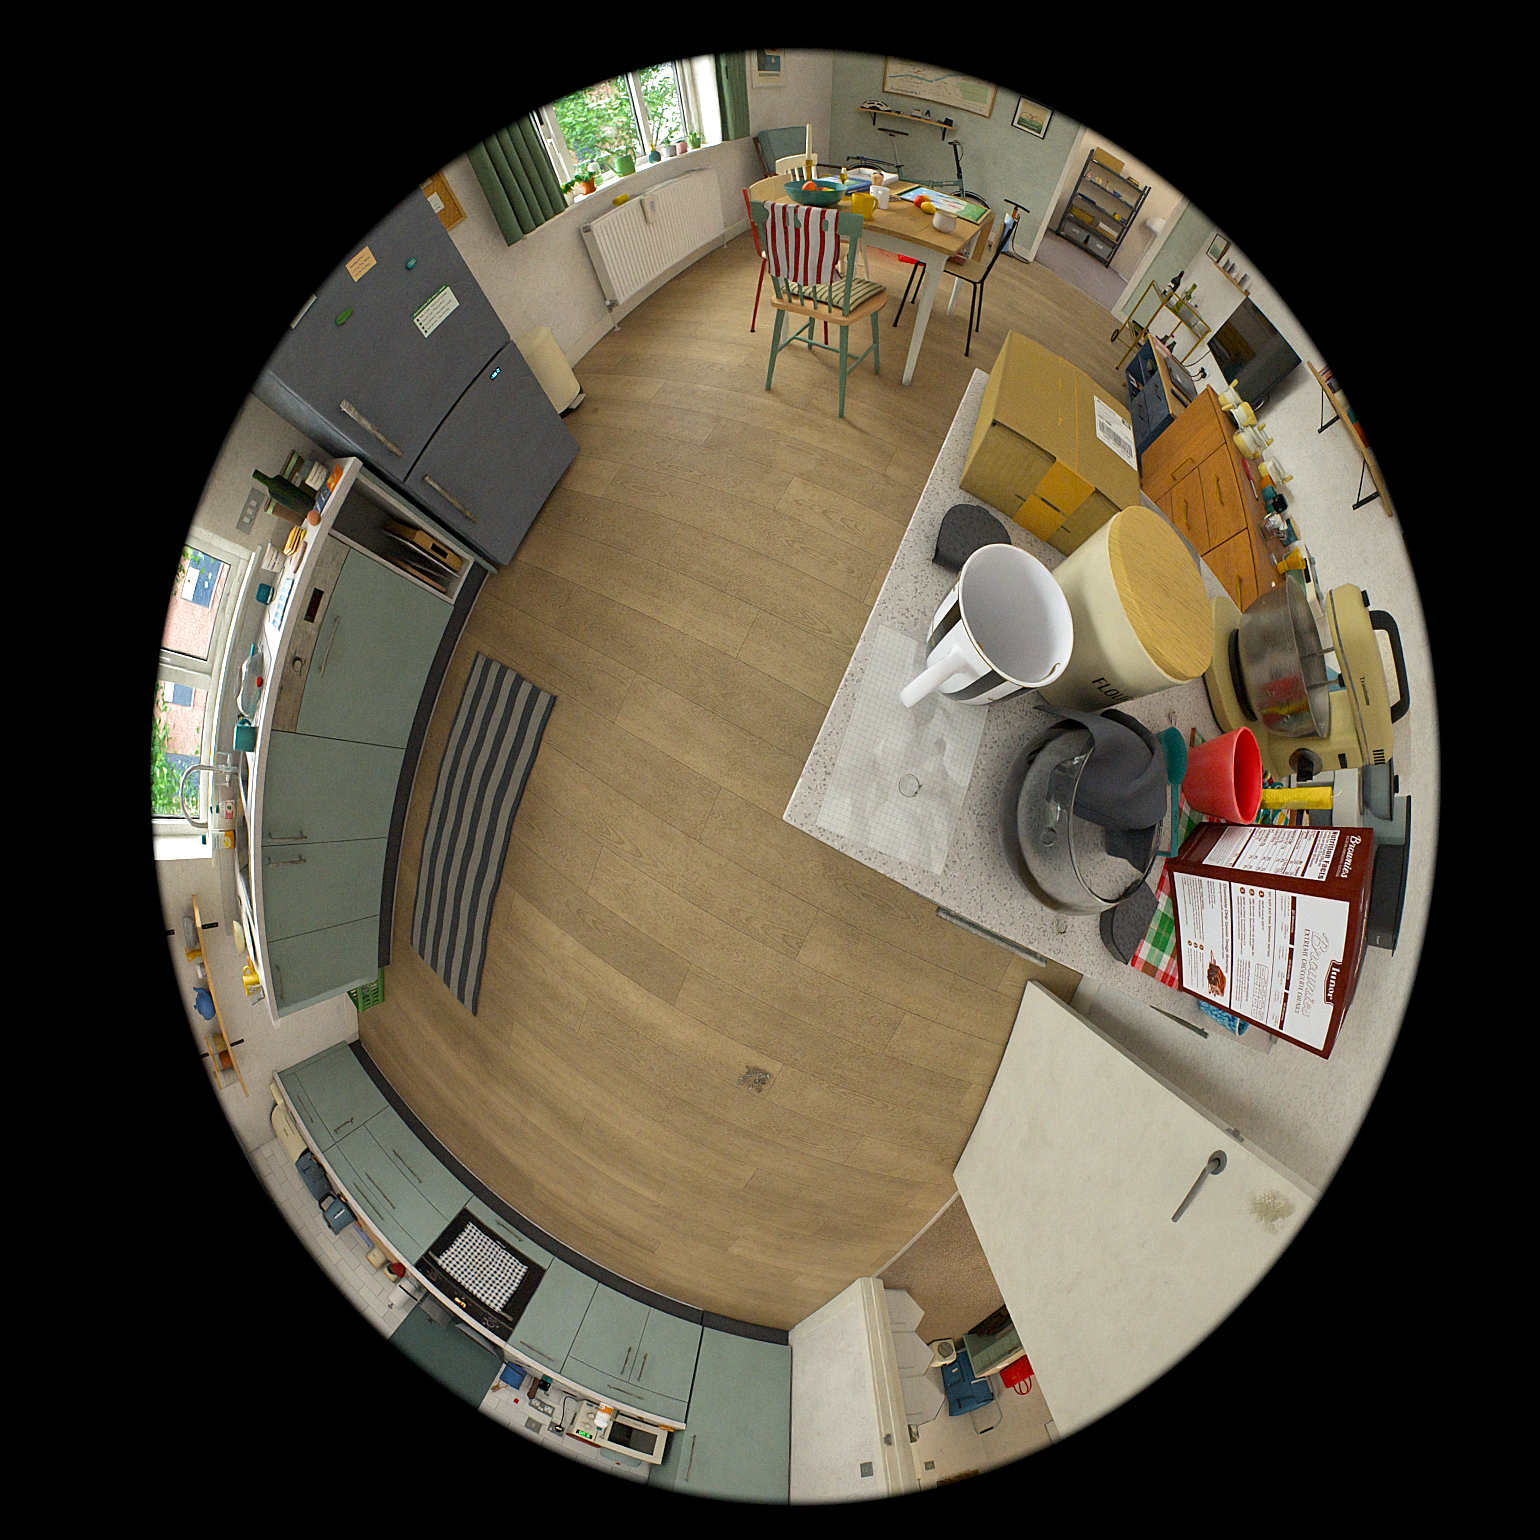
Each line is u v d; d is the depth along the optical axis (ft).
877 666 1.147
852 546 4.223
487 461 2.881
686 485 4.280
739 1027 4.021
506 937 4.072
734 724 4.151
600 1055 4.007
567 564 4.254
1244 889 0.687
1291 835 0.565
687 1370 2.093
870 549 4.221
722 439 4.308
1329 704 0.560
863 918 4.063
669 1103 3.978
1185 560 0.614
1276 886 0.537
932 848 1.125
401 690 3.322
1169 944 1.091
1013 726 1.138
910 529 1.166
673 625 4.201
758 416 4.322
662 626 4.202
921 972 4.031
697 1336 2.943
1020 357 0.848
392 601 2.698
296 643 1.493
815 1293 3.757
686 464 4.295
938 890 1.121
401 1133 3.146
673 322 4.470
